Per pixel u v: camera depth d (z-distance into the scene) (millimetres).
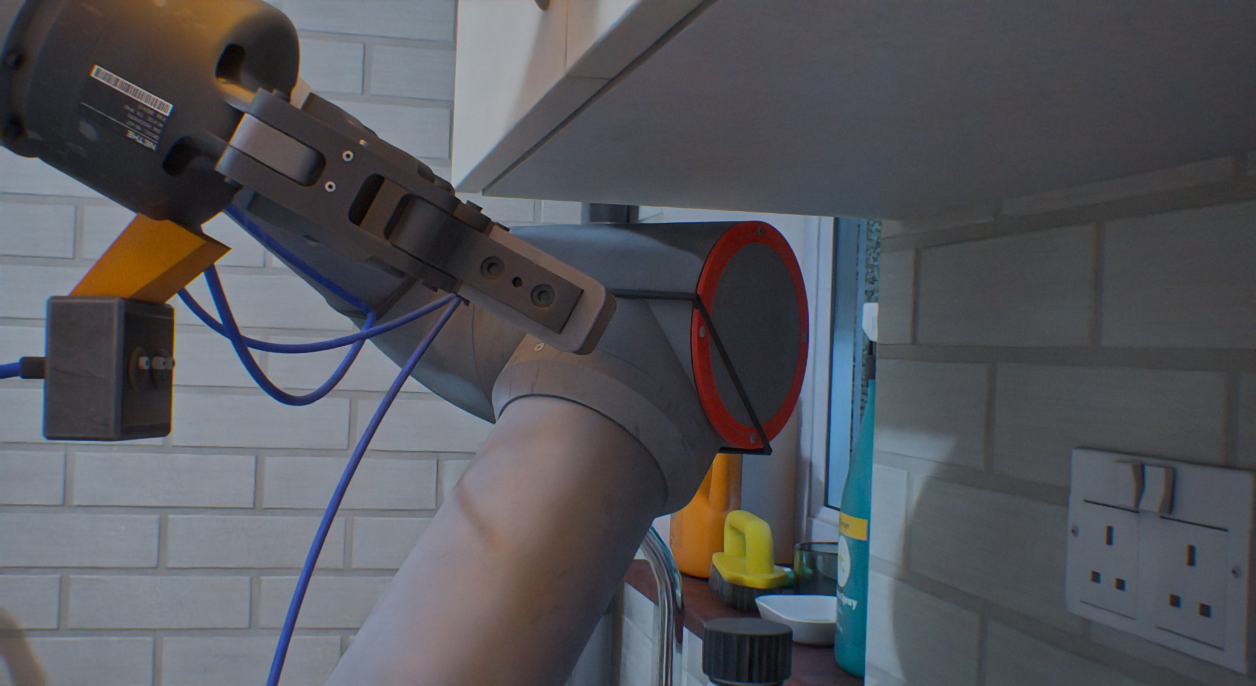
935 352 931
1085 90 498
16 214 1733
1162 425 677
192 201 430
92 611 1750
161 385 441
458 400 797
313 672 1804
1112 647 712
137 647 1760
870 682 1009
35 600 1736
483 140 756
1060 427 769
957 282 898
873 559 1018
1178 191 676
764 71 485
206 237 434
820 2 388
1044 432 785
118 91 400
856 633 1098
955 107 540
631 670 1726
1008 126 579
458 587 613
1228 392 634
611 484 661
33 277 1737
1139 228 703
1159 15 389
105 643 1753
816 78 494
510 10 668
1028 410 804
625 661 1759
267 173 368
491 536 630
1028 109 539
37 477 1737
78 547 1747
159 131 399
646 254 719
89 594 1749
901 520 968
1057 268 778
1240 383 622
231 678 1783
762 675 889
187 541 1773
